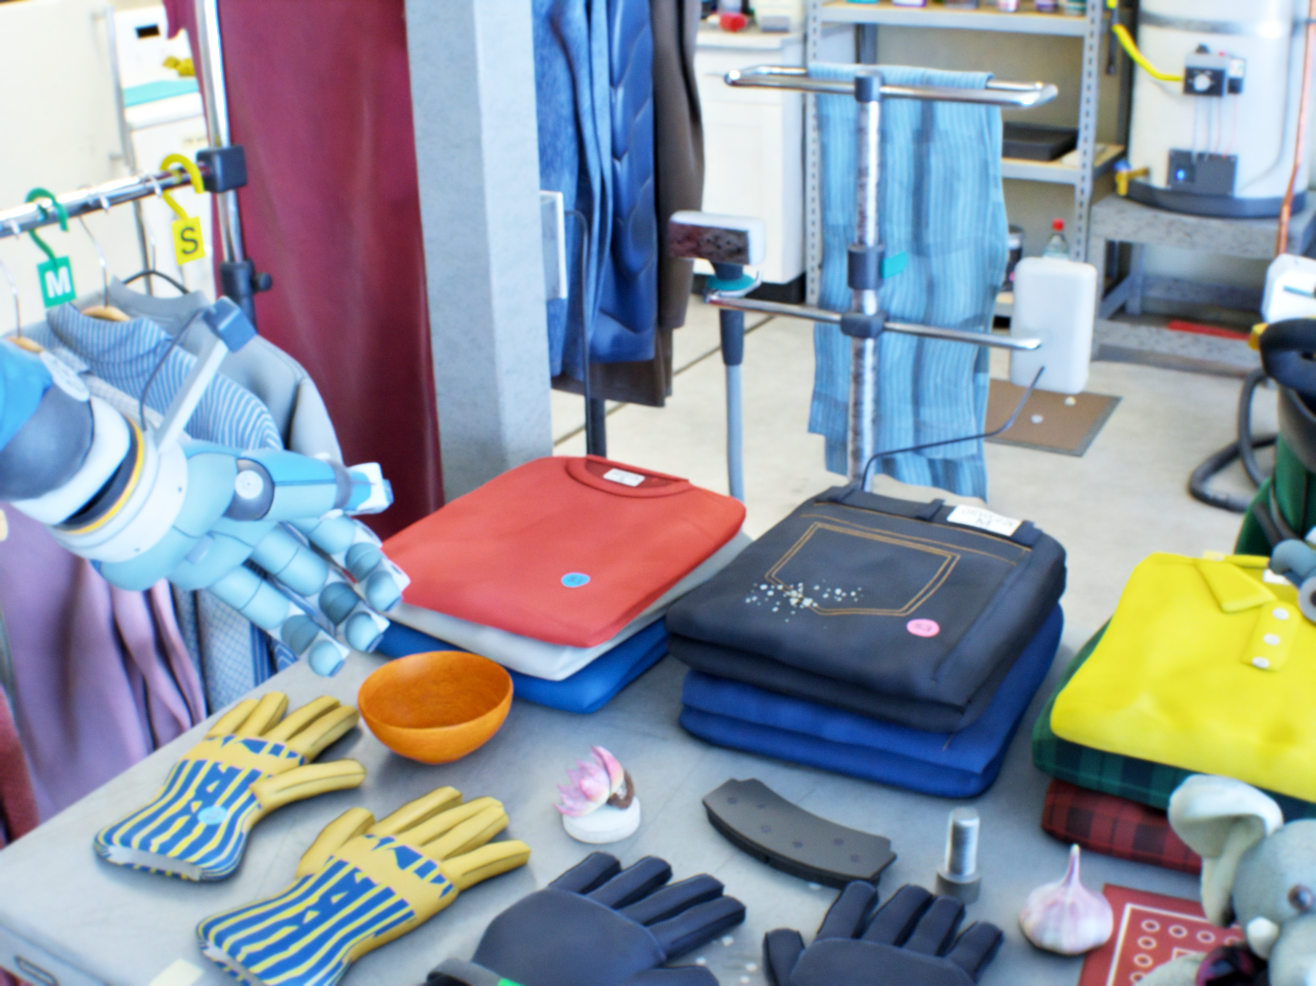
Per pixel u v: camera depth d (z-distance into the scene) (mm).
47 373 760
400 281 1710
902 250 1793
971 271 1769
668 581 1256
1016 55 4669
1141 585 1157
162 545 857
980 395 1845
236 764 1111
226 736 1153
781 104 4521
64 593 1456
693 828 1071
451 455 1593
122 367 1520
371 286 1722
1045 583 1200
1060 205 4777
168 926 976
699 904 960
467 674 1207
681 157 2038
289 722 1172
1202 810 762
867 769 1104
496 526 1343
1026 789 1101
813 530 1259
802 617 1131
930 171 1735
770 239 4711
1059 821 1026
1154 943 935
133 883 1018
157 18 3821
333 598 1031
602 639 1191
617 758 1157
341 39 1617
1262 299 4521
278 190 1768
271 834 1072
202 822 1052
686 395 4100
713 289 1886
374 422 1809
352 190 1705
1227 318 4628
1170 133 3991
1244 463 3433
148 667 1376
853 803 1093
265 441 1455
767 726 1147
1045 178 4313
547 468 1457
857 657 1090
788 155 4620
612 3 1823
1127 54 4479
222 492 881
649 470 1440
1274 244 3904
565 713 1219
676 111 2012
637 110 1916
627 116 1888
